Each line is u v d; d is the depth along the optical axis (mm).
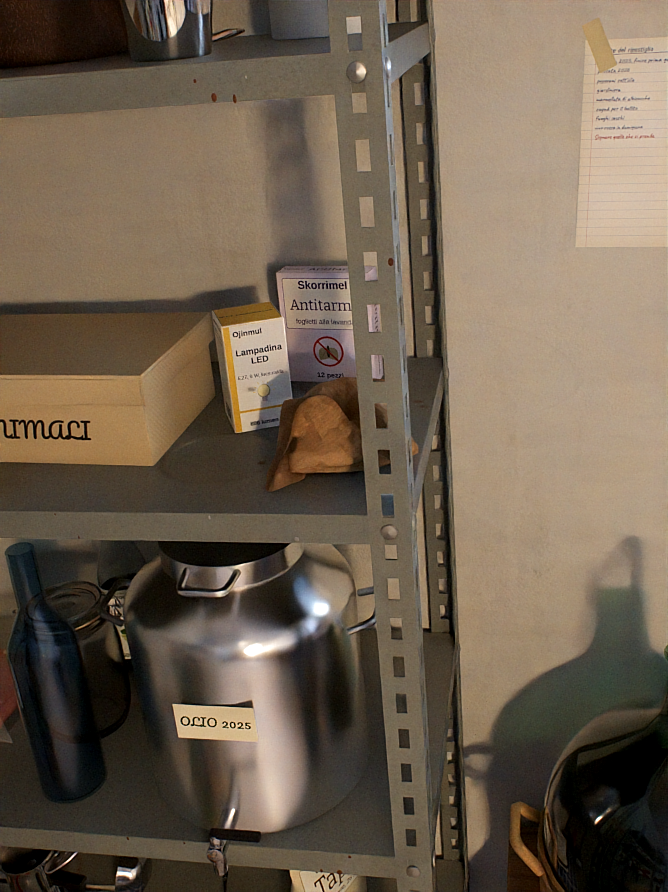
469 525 1289
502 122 1082
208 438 1027
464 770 1436
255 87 724
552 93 1061
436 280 1149
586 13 1024
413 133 1087
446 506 1266
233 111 1127
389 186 733
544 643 1342
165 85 734
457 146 1100
